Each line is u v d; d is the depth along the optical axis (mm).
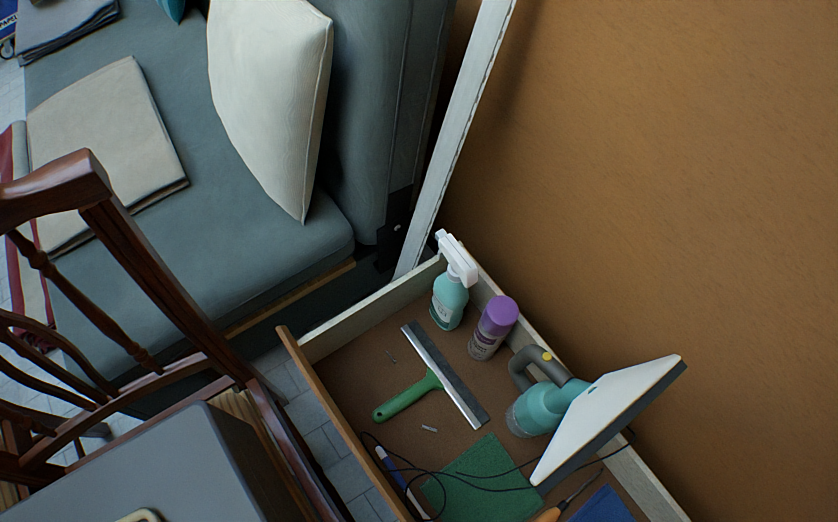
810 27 287
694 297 569
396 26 560
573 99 597
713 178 461
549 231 811
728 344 545
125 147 936
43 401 1060
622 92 517
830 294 378
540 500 725
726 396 586
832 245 358
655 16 421
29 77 1148
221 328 851
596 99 561
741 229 455
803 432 471
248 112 715
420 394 824
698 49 398
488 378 862
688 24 393
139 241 403
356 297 1204
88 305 449
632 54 474
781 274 429
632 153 554
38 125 970
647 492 682
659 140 505
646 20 433
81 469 427
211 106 1065
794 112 339
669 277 597
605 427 515
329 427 1088
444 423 817
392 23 555
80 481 420
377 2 532
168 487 428
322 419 1097
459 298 784
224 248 853
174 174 888
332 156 969
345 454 1055
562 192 724
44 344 1094
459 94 657
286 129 698
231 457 453
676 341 641
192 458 447
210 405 494
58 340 458
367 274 1136
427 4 553
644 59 464
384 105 673
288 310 1028
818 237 369
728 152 427
